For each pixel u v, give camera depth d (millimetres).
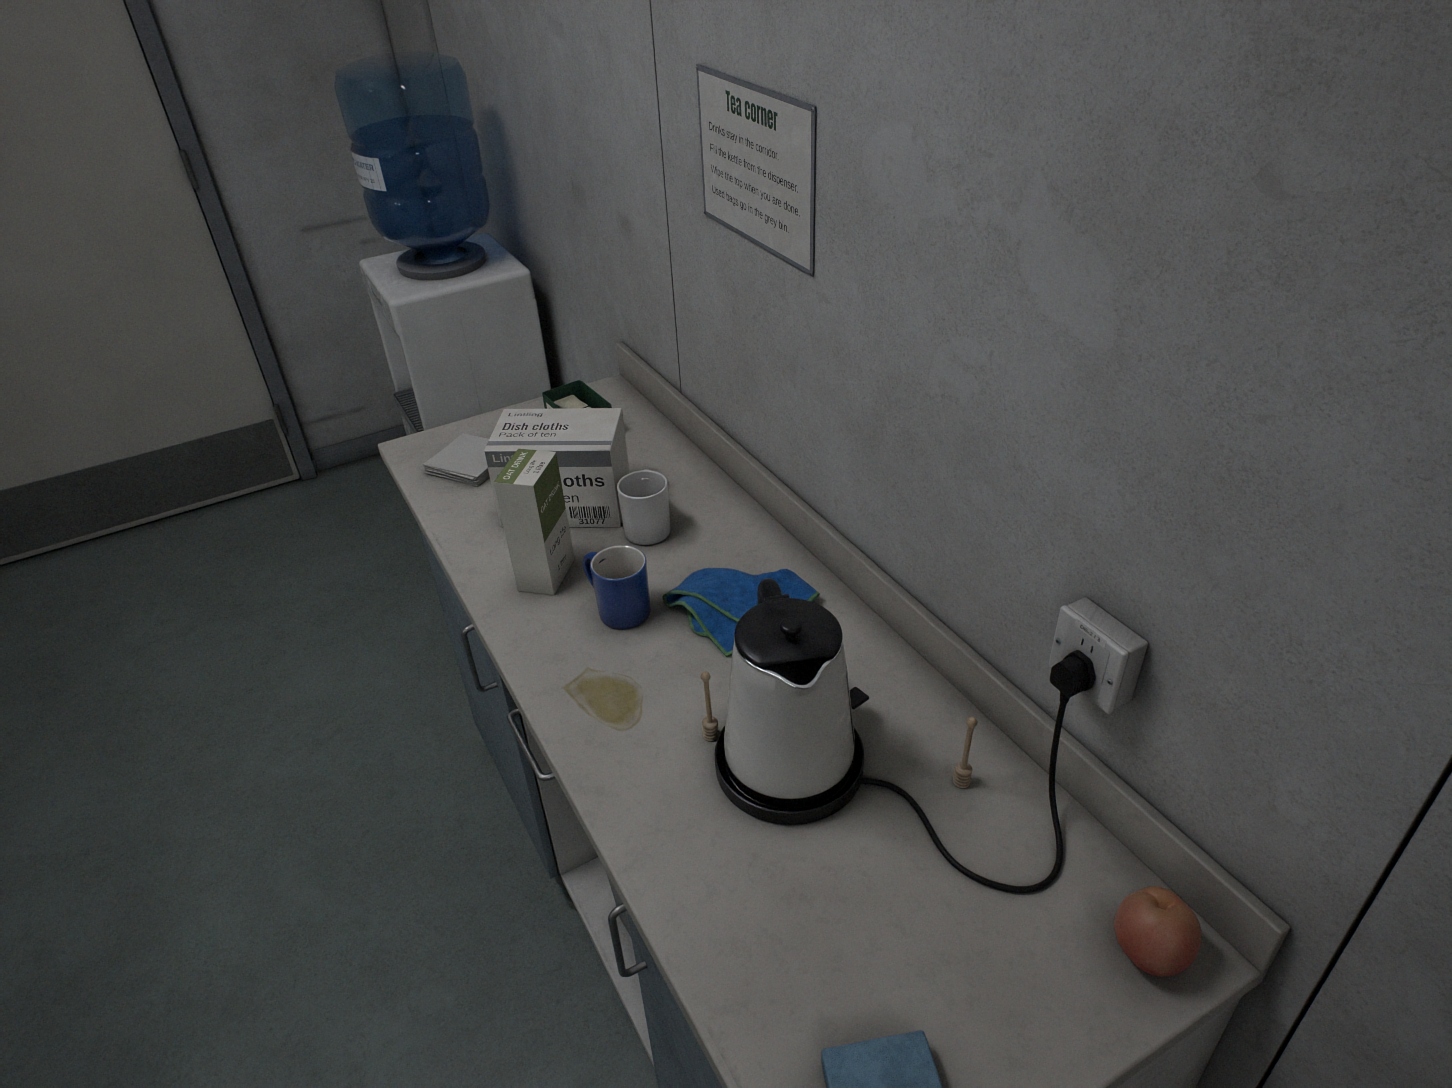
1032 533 1079
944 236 1046
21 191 2632
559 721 1278
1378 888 854
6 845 2241
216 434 3194
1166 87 766
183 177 2792
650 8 1453
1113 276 869
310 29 2791
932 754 1208
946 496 1197
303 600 2889
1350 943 885
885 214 1122
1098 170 847
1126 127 809
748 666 1052
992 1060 917
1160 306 836
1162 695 986
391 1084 1781
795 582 1437
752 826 1135
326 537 3137
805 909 1048
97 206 2729
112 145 2676
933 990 972
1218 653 905
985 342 1044
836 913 1043
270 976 1957
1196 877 1008
